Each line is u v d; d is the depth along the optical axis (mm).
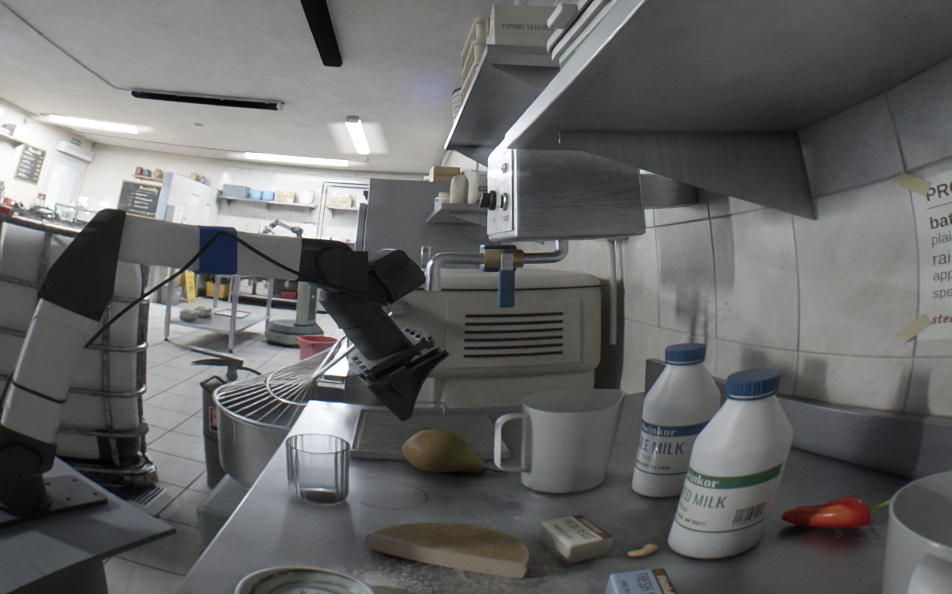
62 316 277
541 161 671
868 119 414
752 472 157
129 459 792
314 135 5412
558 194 644
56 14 2724
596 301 905
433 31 2839
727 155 505
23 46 3282
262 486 278
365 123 4805
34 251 1003
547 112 445
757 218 576
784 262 493
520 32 1477
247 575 96
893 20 253
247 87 3915
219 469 875
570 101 413
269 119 4852
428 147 5745
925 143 326
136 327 1136
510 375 805
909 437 137
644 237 900
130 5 2606
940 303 226
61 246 1089
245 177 7332
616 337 864
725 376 504
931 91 329
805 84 369
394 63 3310
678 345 394
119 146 7352
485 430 510
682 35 289
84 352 927
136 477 681
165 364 2310
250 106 4181
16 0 2536
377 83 3693
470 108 1970
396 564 144
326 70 3476
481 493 306
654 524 182
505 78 1642
